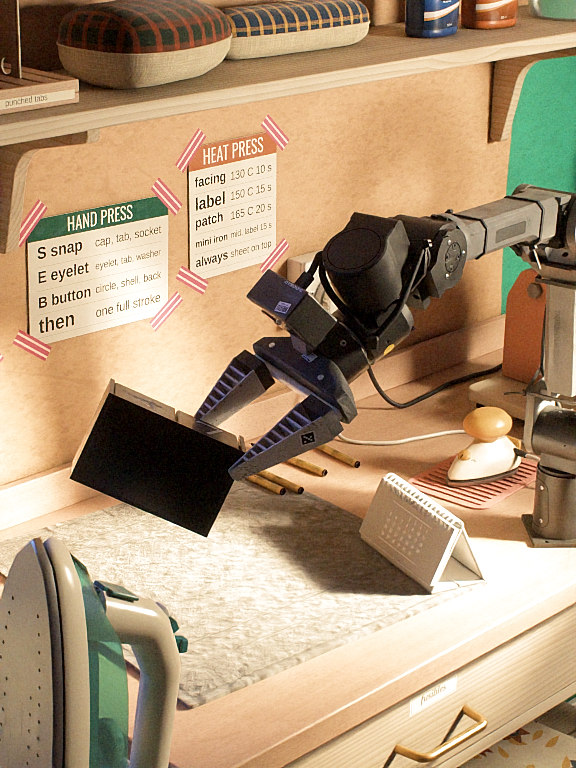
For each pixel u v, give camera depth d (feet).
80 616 3.913
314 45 6.332
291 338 4.729
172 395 6.781
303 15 6.250
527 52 6.788
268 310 4.578
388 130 7.322
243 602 5.708
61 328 6.247
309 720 5.036
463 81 7.613
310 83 5.912
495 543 6.214
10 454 6.239
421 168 7.558
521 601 5.783
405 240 4.699
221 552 6.068
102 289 6.344
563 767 8.022
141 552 6.056
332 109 7.024
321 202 7.128
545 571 6.004
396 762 5.536
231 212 6.738
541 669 6.072
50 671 3.861
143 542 6.134
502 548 6.175
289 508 6.439
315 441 4.567
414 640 5.510
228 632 5.509
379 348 4.743
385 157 7.356
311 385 4.638
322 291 7.054
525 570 6.008
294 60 6.190
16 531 6.236
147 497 4.587
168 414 4.619
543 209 5.384
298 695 5.170
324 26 6.321
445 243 4.817
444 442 7.138
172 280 6.610
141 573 5.899
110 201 6.267
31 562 3.886
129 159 6.281
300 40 6.259
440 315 7.956
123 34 5.417
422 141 7.513
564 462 6.120
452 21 6.808
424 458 6.968
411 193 7.554
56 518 6.349
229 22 6.057
